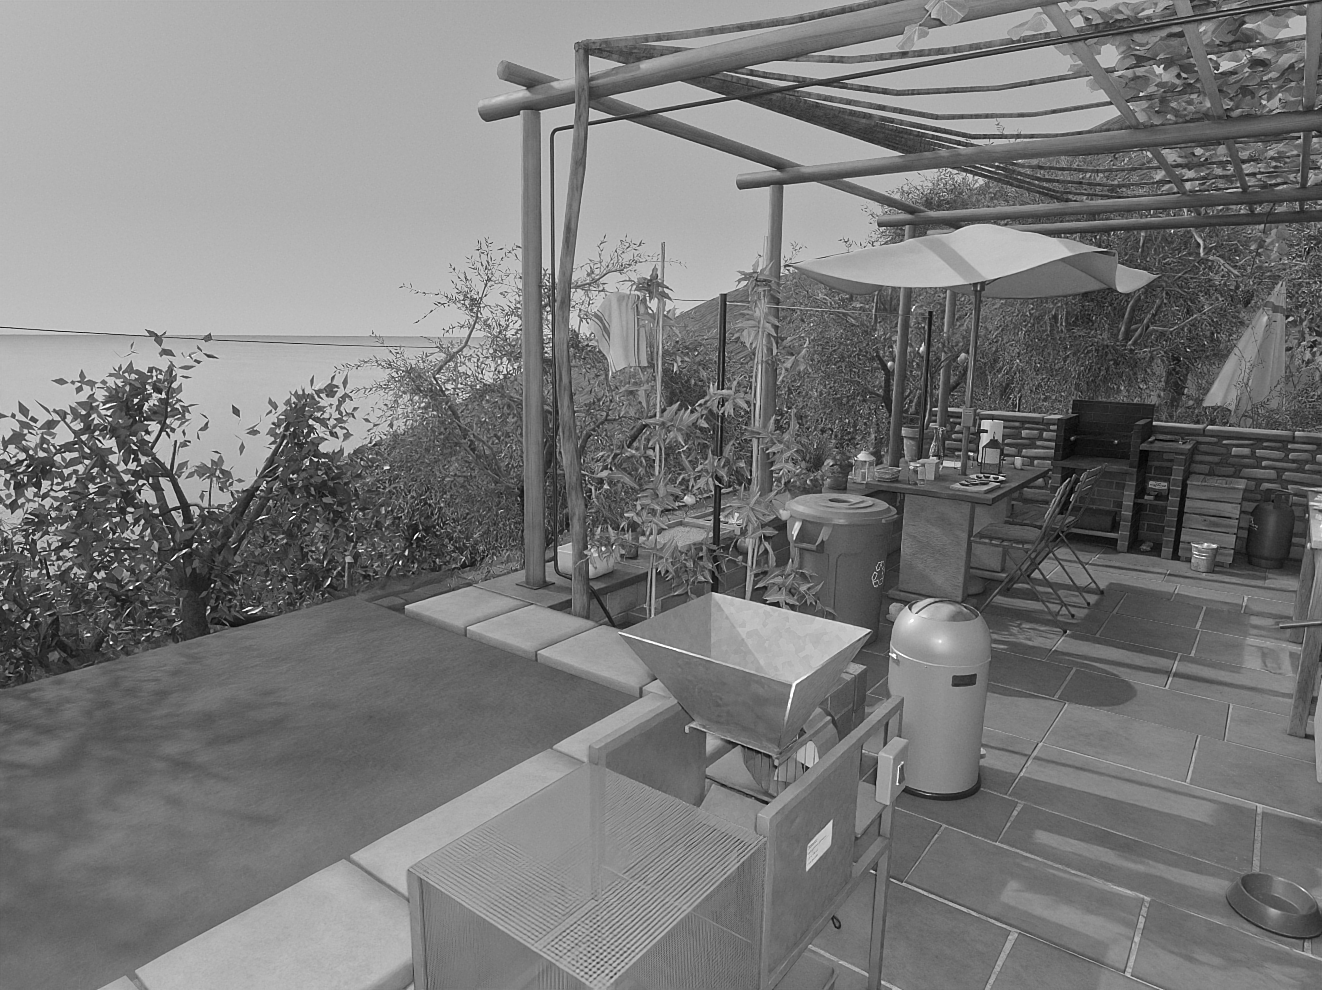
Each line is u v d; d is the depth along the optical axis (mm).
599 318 3639
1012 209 5820
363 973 1390
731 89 3350
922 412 5763
